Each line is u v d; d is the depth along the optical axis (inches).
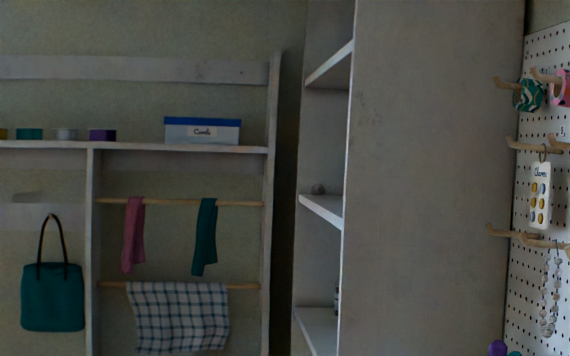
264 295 89.62
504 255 55.83
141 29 88.16
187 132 85.18
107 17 86.81
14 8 83.52
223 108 92.38
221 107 92.30
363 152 52.08
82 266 90.86
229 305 96.44
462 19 52.30
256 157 93.81
